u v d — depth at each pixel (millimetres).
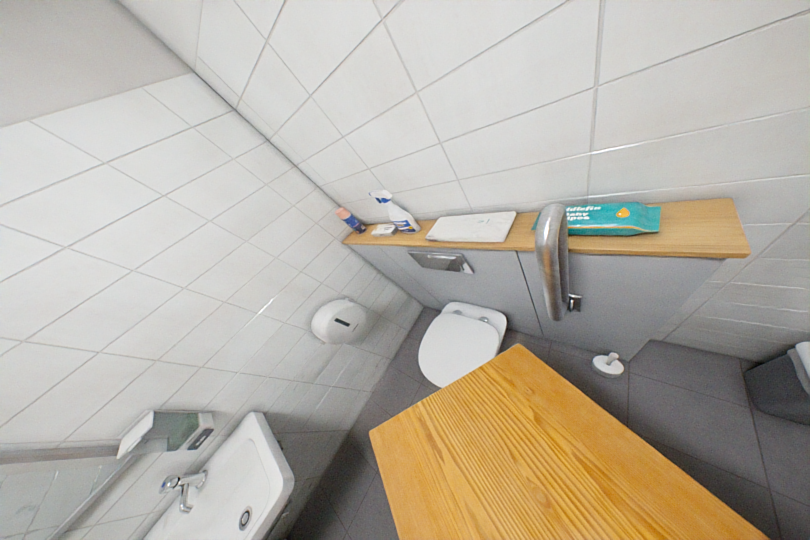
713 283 614
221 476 801
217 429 868
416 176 722
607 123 398
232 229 834
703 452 771
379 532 999
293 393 1086
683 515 288
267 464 729
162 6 561
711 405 835
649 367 985
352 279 1278
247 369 924
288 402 1072
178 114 699
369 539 998
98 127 593
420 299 1704
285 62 552
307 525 1141
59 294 577
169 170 697
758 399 768
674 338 957
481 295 1053
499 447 417
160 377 734
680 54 300
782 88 291
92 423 640
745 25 263
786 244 452
